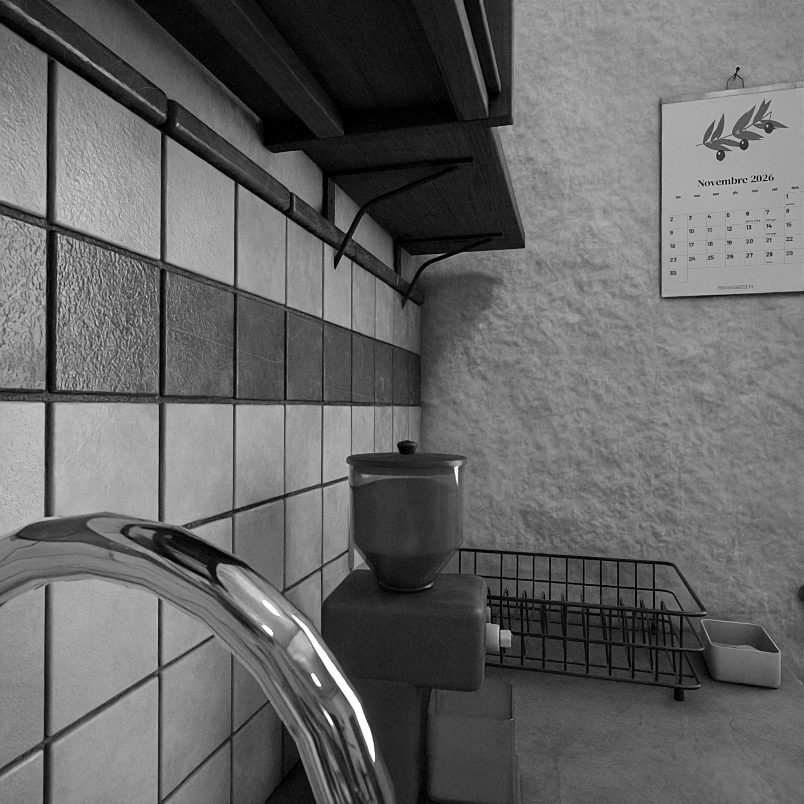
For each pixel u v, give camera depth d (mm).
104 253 393
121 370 408
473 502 1201
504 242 1084
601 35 1143
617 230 1133
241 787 559
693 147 1091
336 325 790
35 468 342
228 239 534
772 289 1056
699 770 667
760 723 767
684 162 1095
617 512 1130
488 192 834
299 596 676
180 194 469
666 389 1109
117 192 403
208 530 506
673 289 1098
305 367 690
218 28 425
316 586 722
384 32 461
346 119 592
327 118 556
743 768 671
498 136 705
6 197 325
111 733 399
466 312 1208
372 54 490
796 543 1051
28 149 338
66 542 199
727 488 1081
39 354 344
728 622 986
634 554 1121
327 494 754
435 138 668
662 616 954
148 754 434
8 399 331
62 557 199
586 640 847
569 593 1152
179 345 468
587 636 848
